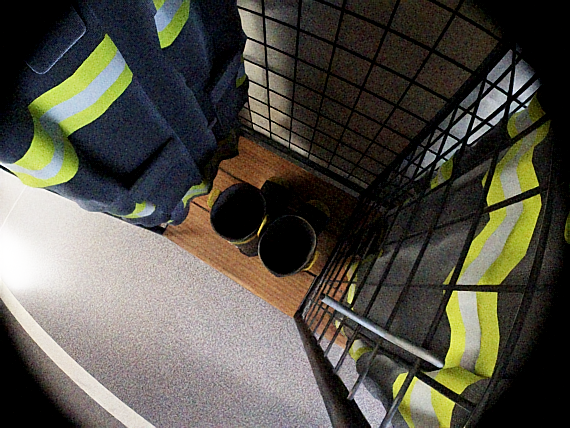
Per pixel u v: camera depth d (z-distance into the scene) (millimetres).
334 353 1234
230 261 898
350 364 1219
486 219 292
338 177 989
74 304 1299
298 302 862
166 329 1270
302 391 1192
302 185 965
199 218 938
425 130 537
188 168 585
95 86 293
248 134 1137
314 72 613
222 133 656
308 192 957
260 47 630
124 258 1361
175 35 359
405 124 599
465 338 232
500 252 228
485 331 205
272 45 603
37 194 1463
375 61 494
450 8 311
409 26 394
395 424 252
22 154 232
